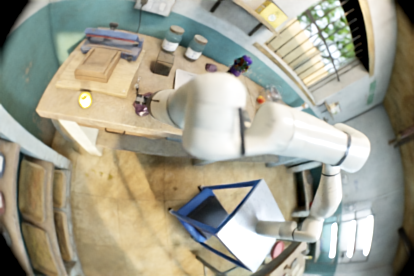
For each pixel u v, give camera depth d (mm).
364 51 485
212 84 121
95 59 303
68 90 264
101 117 335
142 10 403
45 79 336
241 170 1762
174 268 841
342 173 1761
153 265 761
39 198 234
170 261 863
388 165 849
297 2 353
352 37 537
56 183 505
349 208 1378
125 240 747
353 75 832
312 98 1247
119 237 729
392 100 621
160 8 397
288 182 2400
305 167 2130
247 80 974
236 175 1682
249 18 521
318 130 141
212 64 747
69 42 344
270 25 433
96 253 523
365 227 926
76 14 210
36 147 239
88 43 290
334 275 871
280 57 924
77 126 408
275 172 2221
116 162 967
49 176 343
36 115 328
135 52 421
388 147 893
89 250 495
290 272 650
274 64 850
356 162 150
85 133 508
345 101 1211
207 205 988
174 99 179
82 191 688
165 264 822
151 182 1094
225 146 137
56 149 612
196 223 627
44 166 330
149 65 510
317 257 1397
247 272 1185
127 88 402
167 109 186
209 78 124
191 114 135
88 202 690
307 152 151
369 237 650
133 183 997
